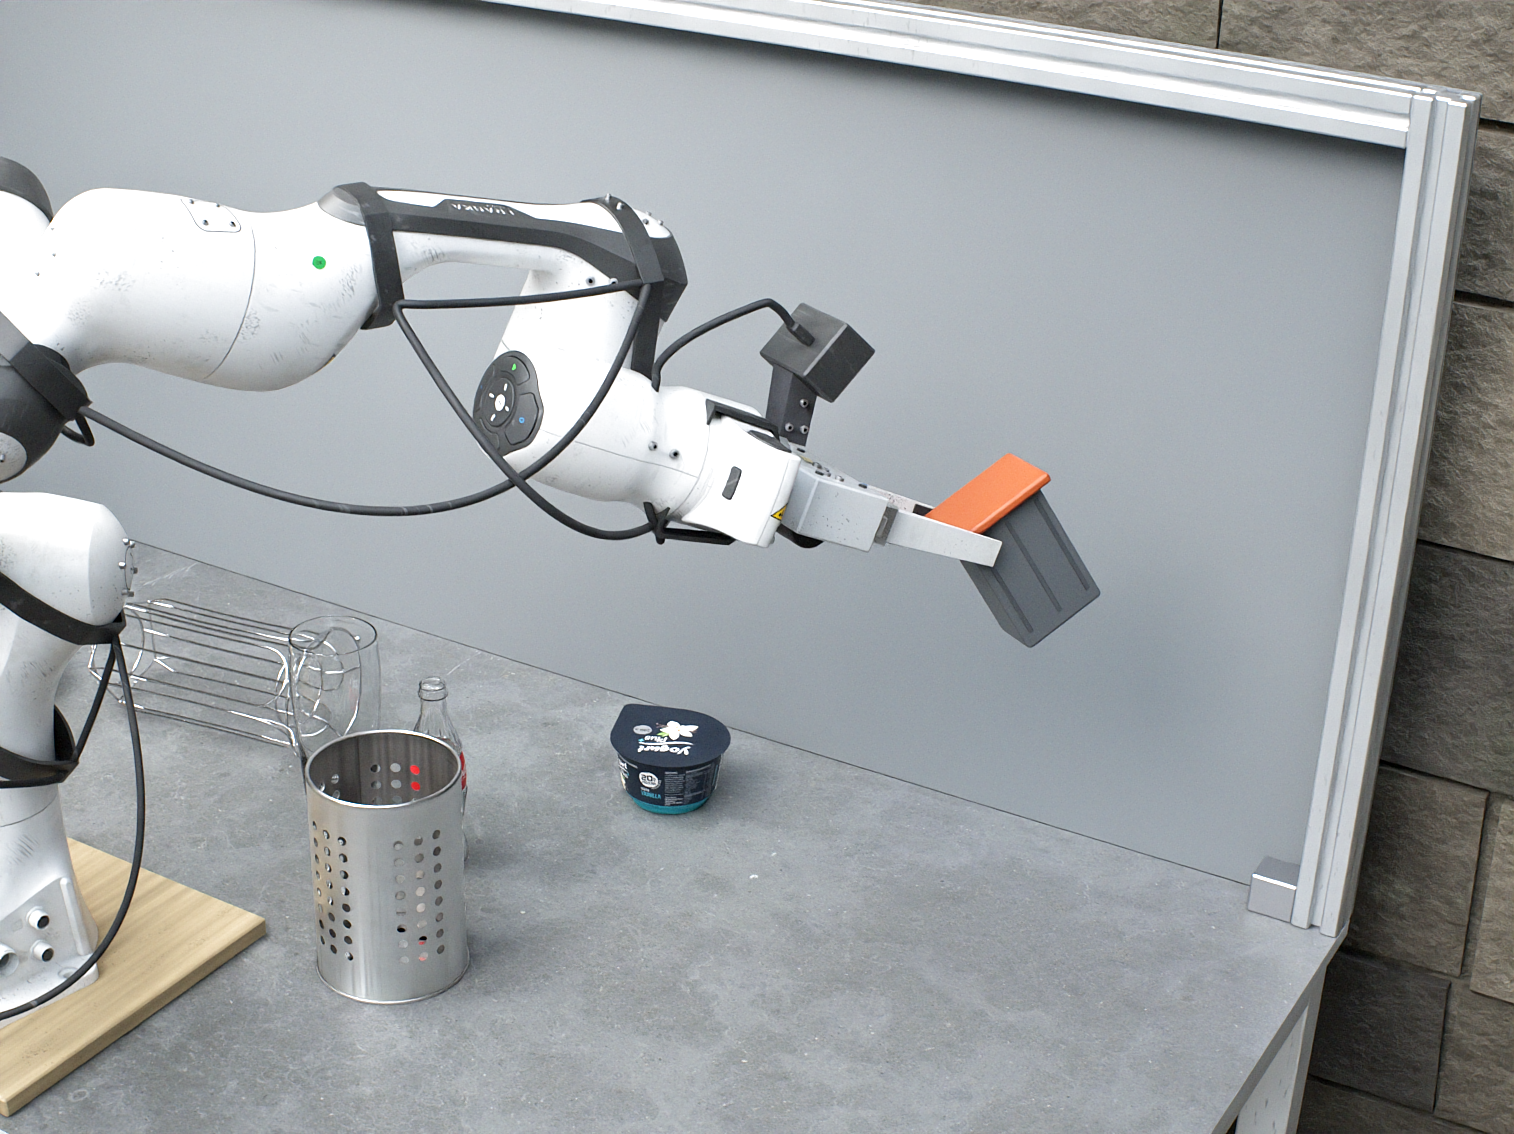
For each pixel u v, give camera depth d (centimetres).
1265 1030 179.7
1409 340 171.3
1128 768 200.7
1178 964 187.8
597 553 222.5
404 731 183.0
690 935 190.0
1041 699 202.8
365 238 143.6
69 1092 168.4
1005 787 208.0
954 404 196.9
